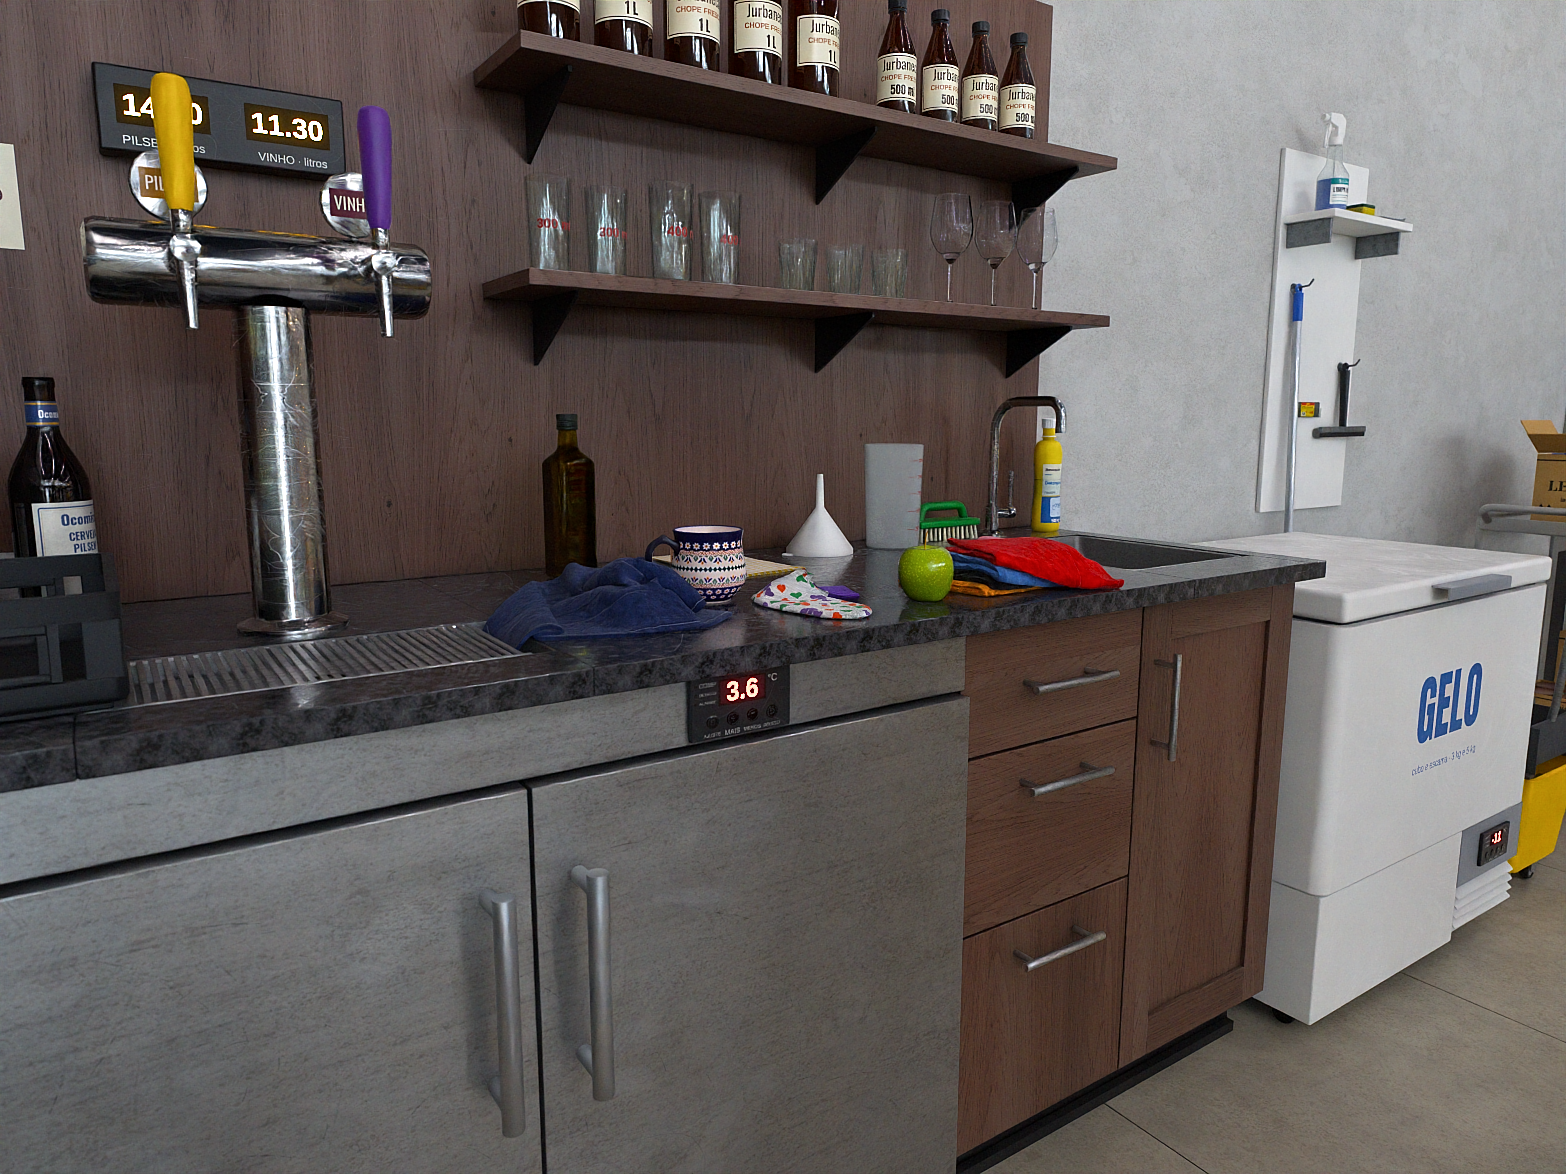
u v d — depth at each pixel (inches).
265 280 43.22
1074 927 61.32
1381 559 85.88
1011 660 55.44
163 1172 34.08
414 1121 38.76
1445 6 119.26
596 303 63.76
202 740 32.16
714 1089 46.59
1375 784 74.82
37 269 48.86
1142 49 91.50
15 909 30.84
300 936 35.57
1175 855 67.09
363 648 42.65
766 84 60.71
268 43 52.96
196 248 38.17
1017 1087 60.44
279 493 44.62
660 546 69.46
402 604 52.40
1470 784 84.13
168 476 52.94
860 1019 51.17
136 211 50.74
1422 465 130.31
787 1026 48.55
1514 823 90.80
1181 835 67.18
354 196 45.32
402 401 58.92
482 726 38.84
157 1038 33.46
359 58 55.41
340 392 57.02
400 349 58.50
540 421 63.65
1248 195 102.88
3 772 29.40
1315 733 71.87
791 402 73.91
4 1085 31.26
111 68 48.26
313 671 42.79
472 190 59.60
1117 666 60.64
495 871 39.30
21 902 30.90
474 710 36.96
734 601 53.31
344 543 58.15
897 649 50.13
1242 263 103.77
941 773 52.15
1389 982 83.64
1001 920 57.72
